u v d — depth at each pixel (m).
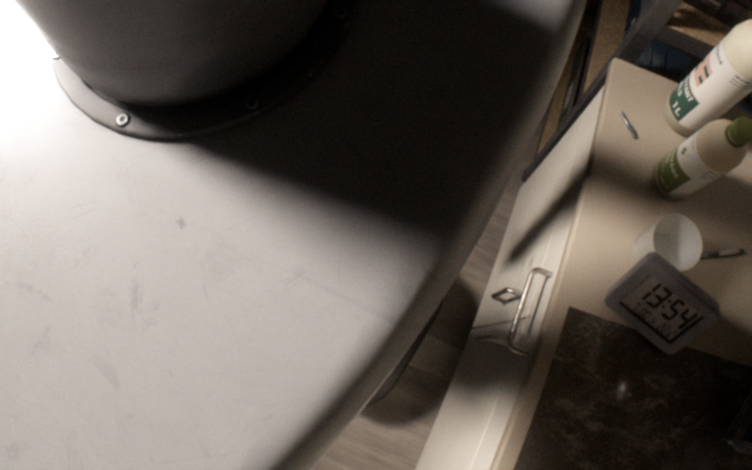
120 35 0.075
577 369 0.585
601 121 0.753
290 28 0.096
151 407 0.076
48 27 0.075
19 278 0.085
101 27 0.073
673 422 0.546
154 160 0.097
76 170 0.096
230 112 0.100
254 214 0.093
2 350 0.078
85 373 0.078
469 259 1.432
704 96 0.647
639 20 0.823
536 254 0.900
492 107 0.103
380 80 0.106
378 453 1.184
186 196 0.094
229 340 0.082
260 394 0.078
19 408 0.073
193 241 0.090
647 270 0.565
